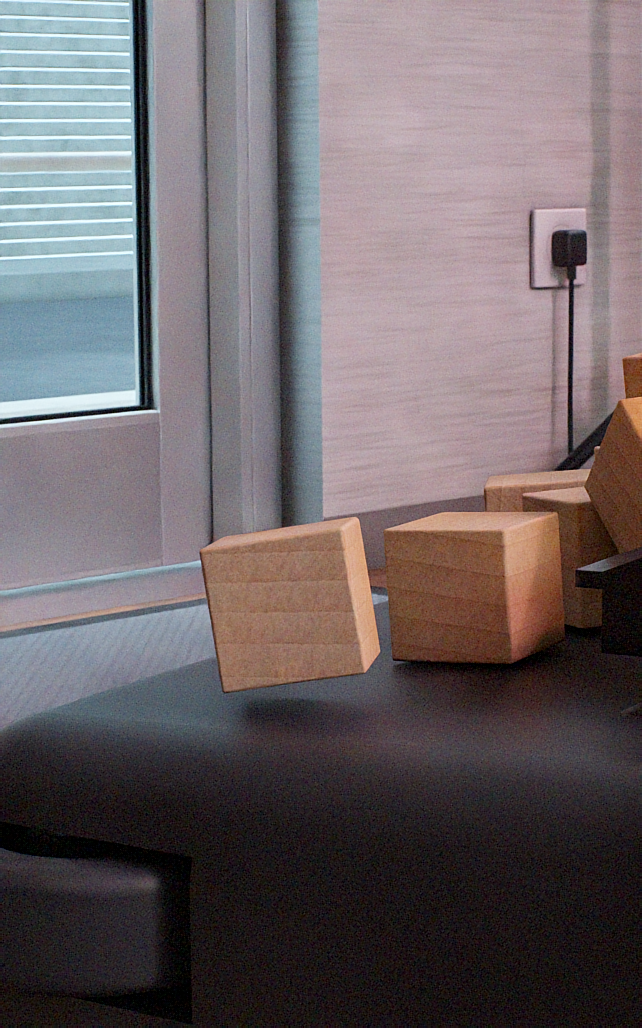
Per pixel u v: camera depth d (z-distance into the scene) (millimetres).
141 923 391
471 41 2531
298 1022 378
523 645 449
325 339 2429
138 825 394
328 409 2441
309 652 412
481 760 377
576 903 350
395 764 381
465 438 2582
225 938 383
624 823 354
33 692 1909
